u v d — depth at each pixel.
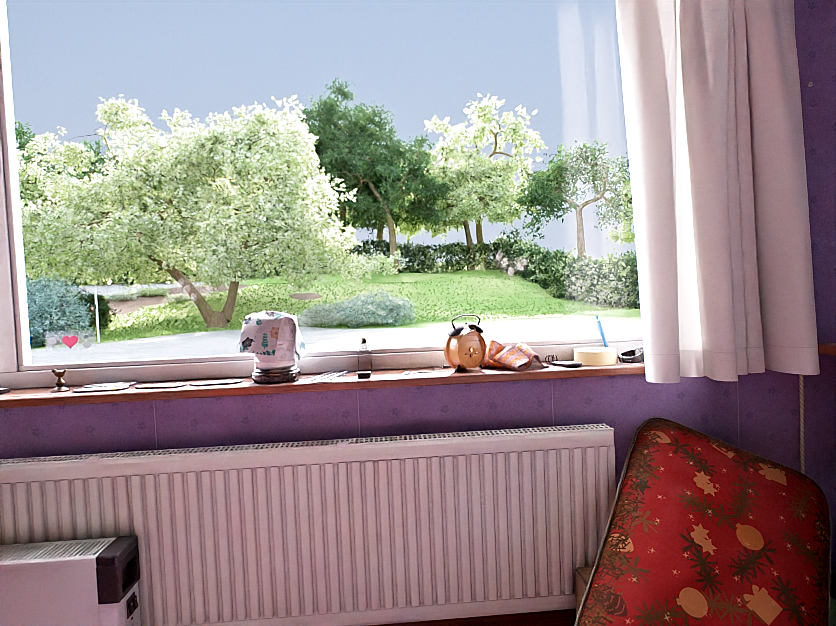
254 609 1.352
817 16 1.495
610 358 1.501
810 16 1.494
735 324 1.409
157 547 1.332
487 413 1.475
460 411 1.470
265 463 1.341
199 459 1.331
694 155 1.337
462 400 1.469
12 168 1.513
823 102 1.505
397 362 1.584
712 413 1.517
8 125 1.504
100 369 1.529
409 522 1.370
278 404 1.437
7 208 1.505
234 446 1.386
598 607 1.124
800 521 1.227
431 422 1.466
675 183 1.331
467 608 1.388
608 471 1.407
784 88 1.347
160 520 1.336
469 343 1.487
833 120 1.509
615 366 1.466
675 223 1.332
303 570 1.358
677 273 1.341
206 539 1.338
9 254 1.508
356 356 1.576
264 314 1.471
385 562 1.370
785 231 1.367
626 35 1.375
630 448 1.421
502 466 1.381
